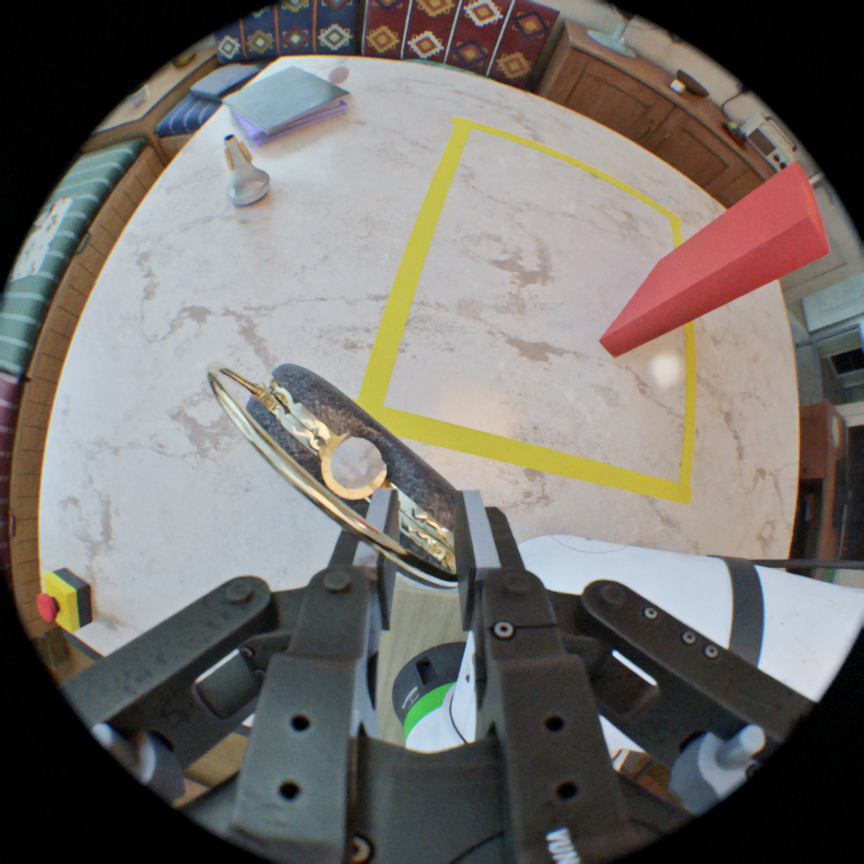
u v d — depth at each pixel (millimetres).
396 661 330
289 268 368
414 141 423
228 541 325
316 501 60
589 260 448
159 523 309
